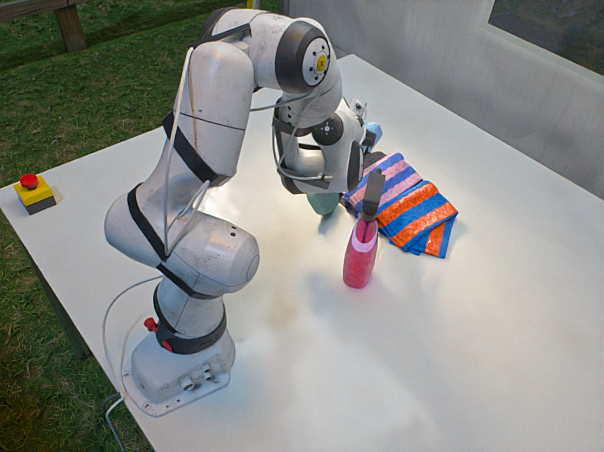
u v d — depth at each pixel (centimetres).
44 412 177.0
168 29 370.7
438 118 169.5
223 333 97.0
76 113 296.9
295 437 95.2
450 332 112.7
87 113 297.4
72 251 122.7
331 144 107.1
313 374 104.1
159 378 94.1
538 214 140.2
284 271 122.0
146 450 170.2
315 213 135.9
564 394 104.0
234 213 134.4
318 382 103.0
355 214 134.1
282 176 114.9
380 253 127.5
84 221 129.6
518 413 100.7
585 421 100.3
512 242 132.4
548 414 100.9
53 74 323.9
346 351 108.1
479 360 108.3
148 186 77.1
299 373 104.1
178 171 74.3
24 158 267.4
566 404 102.5
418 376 105.0
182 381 95.4
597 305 119.9
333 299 117.1
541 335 113.4
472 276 124.0
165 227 71.4
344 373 104.6
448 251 129.1
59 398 180.7
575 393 104.3
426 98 177.5
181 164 74.0
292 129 101.0
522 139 172.9
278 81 77.1
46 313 204.1
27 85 313.9
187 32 371.5
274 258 124.6
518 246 131.6
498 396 102.9
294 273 121.7
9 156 267.9
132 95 312.5
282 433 95.6
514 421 99.5
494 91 173.0
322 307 115.5
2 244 227.1
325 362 106.1
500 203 142.5
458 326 113.9
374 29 201.4
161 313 90.5
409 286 120.9
